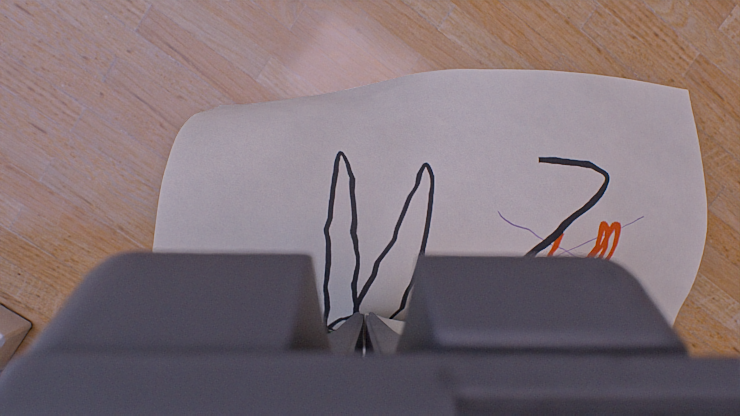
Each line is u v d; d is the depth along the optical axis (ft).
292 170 0.458
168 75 0.583
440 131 0.505
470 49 0.602
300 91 0.596
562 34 0.607
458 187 0.482
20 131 0.582
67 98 0.580
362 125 0.499
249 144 0.461
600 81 0.576
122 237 0.610
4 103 0.576
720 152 0.645
